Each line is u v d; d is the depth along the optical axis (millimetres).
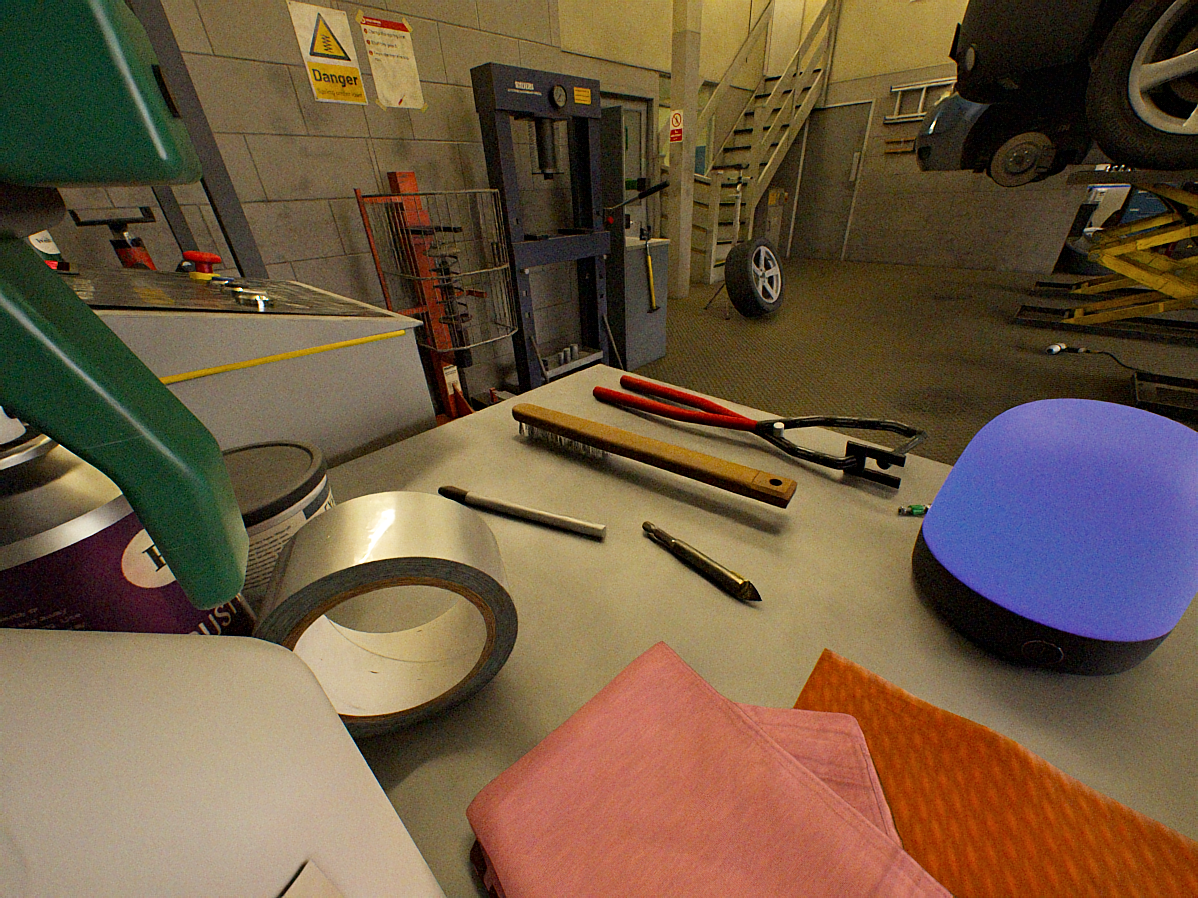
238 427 415
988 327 3726
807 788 179
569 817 173
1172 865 167
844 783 185
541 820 172
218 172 706
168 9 1478
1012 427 228
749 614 272
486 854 167
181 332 365
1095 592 204
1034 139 3385
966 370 2940
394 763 208
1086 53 2112
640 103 5271
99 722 61
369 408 496
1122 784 190
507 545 333
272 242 1857
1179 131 1339
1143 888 161
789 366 3123
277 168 1796
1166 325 3545
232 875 64
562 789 181
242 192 1744
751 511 357
